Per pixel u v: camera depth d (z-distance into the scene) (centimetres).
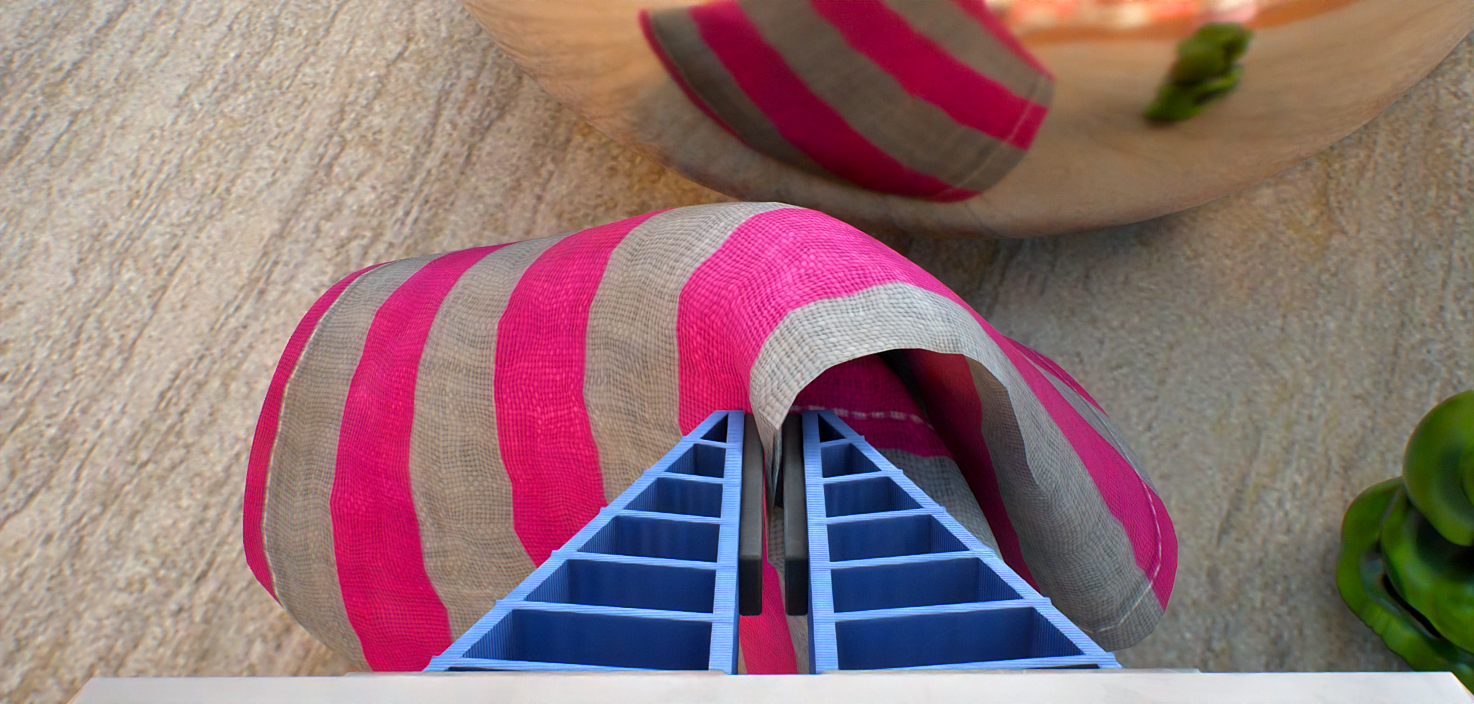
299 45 34.5
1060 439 19.1
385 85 33.8
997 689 8.8
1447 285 30.3
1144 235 31.1
